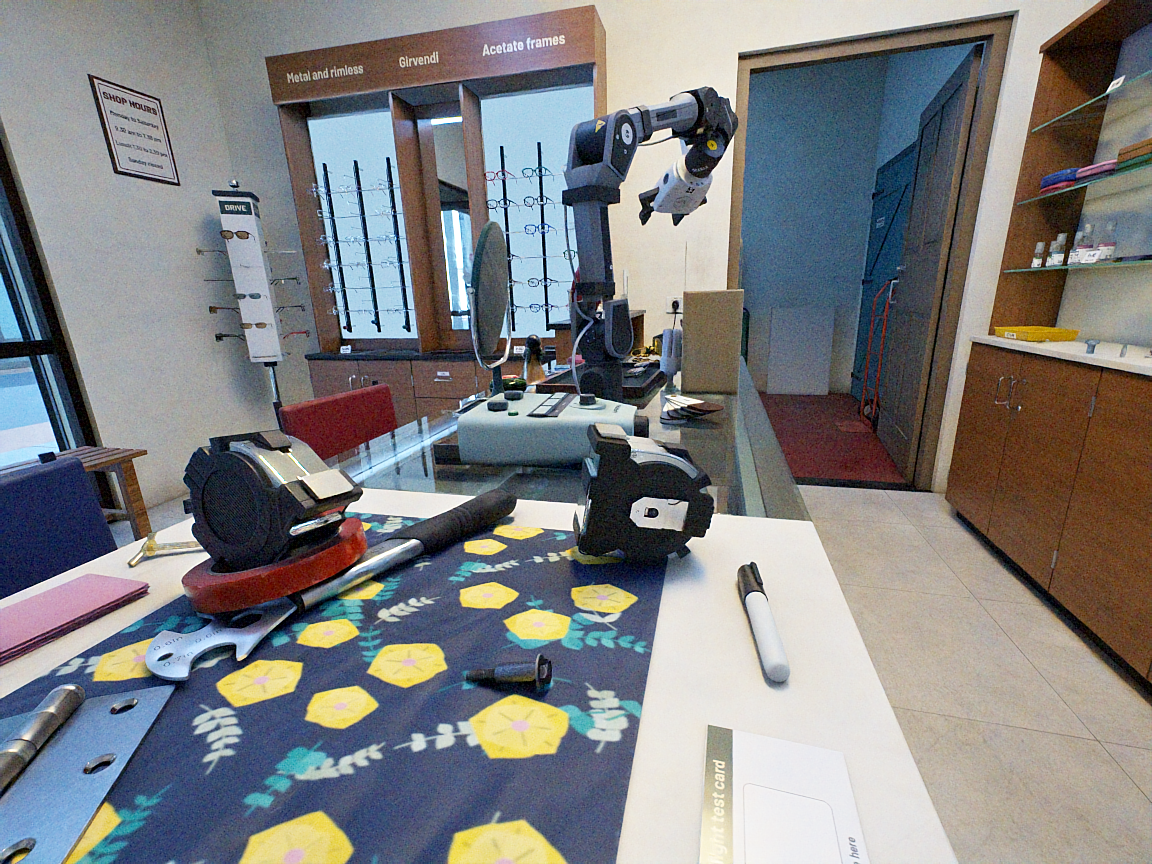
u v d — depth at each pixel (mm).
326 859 180
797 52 2406
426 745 223
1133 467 1391
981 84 2313
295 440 348
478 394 2847
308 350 3452
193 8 2981
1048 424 1735
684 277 2748
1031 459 1816
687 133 938
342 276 3124
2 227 2381
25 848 187
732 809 192
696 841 183
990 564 2034
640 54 2526
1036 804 1109
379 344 3245
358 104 2929
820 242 5034
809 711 237
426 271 3006
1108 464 1475
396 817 193
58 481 891
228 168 3204
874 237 4664
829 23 2319
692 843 183
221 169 3161
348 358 2975
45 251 2367
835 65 4643
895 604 1793
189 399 3014
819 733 226
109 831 193
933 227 2750
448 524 393
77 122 2470
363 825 191
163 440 2883
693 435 1394
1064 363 1670
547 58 2396
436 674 264
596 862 176
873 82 4610
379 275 3124
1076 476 1597
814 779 203
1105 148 1939
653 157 2631
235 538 327
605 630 295
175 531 445
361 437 1519
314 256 3067
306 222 3001
